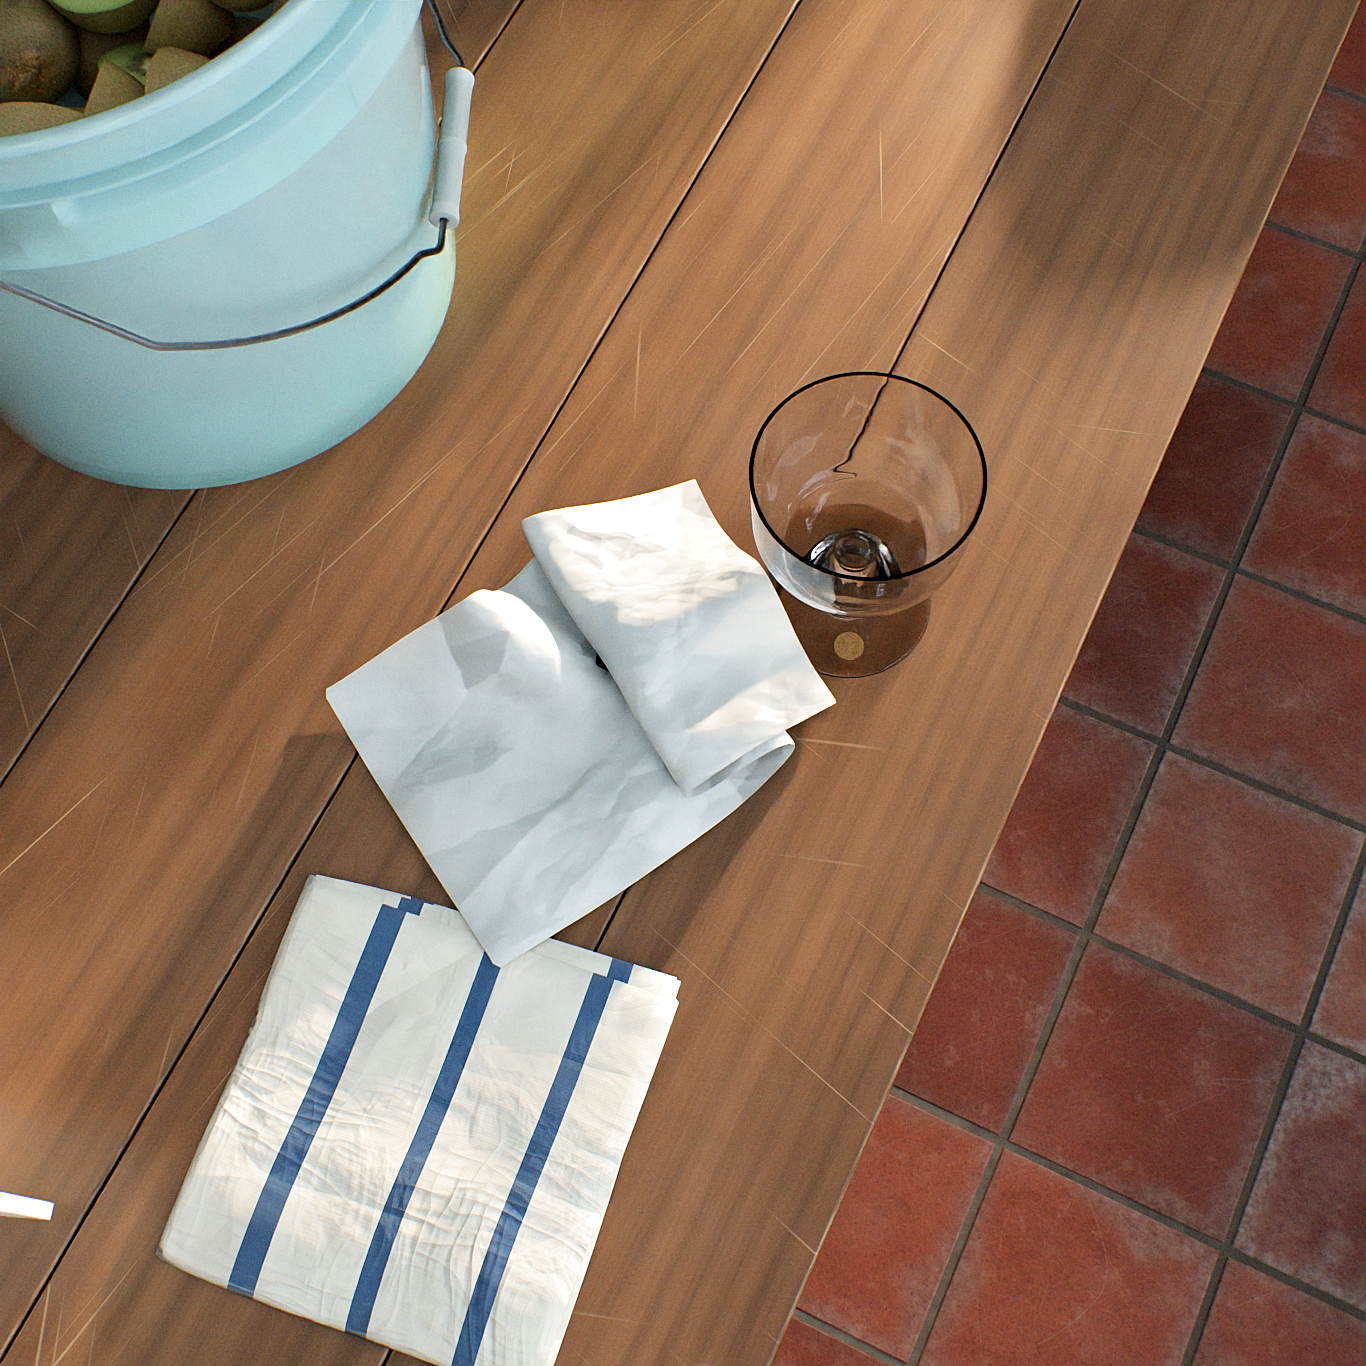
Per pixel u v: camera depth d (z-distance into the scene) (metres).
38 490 0.833
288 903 0.752
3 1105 0.721
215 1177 0.700
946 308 0.864
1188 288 0.866
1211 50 0.923
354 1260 0.686
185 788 0.774
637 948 0.742
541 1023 0.725
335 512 0.826
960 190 0.891
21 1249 0.699
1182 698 1.581
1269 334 1.727
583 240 0.883
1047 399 0.843
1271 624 1.606
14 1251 0.699
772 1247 0.695
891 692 0.786
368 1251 0.687
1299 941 1.492
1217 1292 1.384
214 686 0.792
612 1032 0.723
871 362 0.853
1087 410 0.840
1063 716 1.575
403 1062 0.720
